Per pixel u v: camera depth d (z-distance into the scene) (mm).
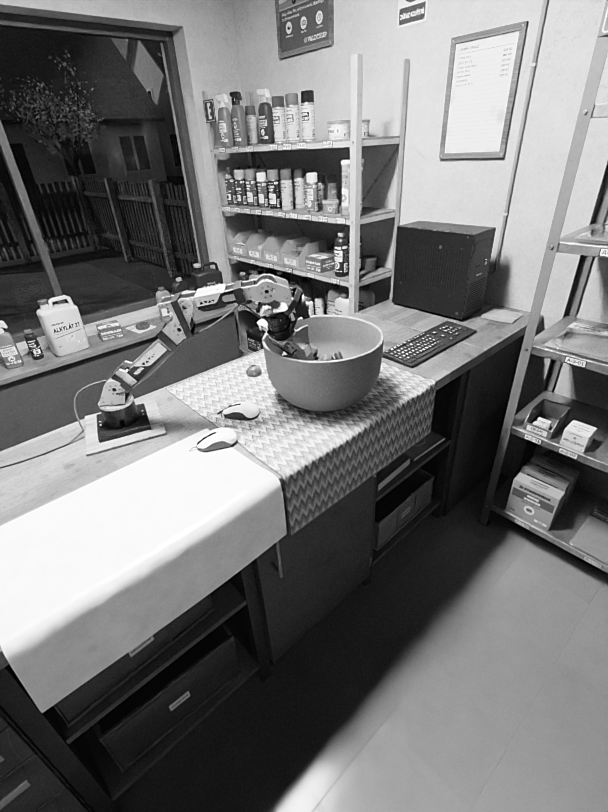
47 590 794
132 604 833
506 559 1872
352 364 1125
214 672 1292
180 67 2513
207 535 914
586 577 1777
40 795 931
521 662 1506
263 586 1216
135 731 1154
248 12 2419
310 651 1577
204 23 2422
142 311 2875
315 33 2146
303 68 2289
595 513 1876
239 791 1245
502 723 1354
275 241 2658
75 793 1029
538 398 1906
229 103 2677
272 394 1379
